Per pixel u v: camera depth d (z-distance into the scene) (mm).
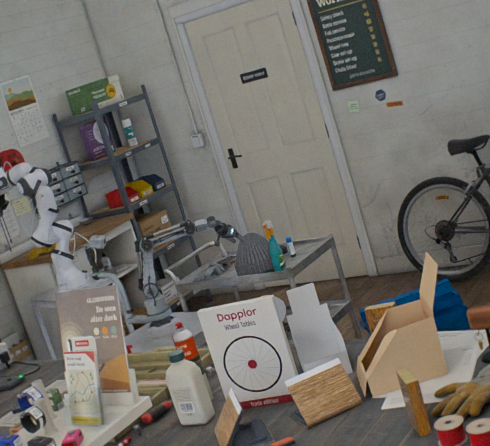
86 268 5800
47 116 6331
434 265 2166
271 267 4040
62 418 2057
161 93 6678
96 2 6721
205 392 2358
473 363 2198
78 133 6567
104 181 6726
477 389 1991
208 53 6367
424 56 5535
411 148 5784
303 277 6550
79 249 5772
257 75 6201
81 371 1956
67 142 6461
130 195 6452
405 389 1925
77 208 6457
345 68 5831
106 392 2060
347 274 6347
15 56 6148
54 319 5693
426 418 1915
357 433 2033
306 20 5887
